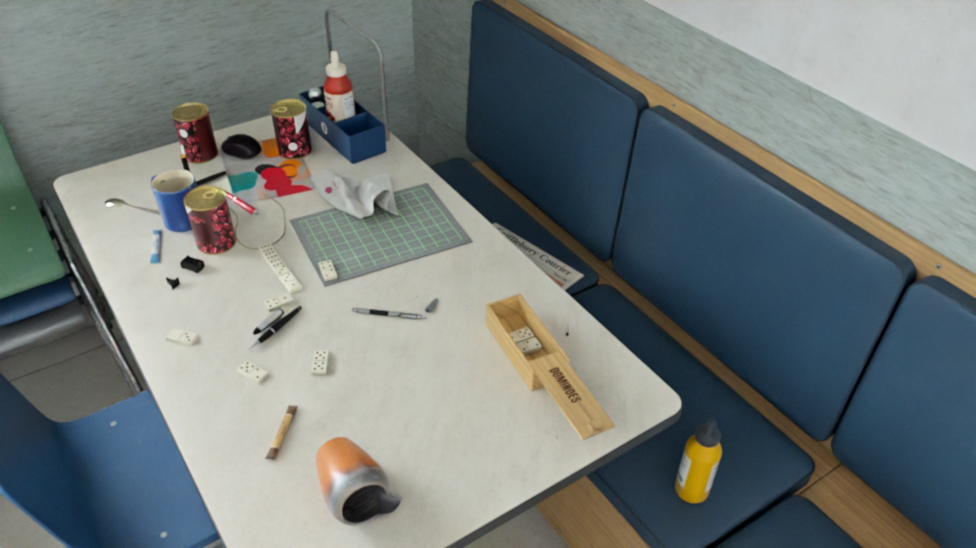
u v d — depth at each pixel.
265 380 1.332
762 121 1.505
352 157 1.790
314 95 1.862
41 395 2.261
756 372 1.654
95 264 1.541
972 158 1.200
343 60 2.450
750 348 1.647
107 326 1.914
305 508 1.155
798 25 1.366
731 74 1.526
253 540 1.116
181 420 1.268
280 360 1.365
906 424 1.394
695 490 1.472
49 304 1.800
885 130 1.302
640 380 1.342
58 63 2.007
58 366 2.342
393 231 1.622
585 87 1.824
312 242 1.593
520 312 1.433
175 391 1.312
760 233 1.534
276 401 1.299
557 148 1.981
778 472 1.558
